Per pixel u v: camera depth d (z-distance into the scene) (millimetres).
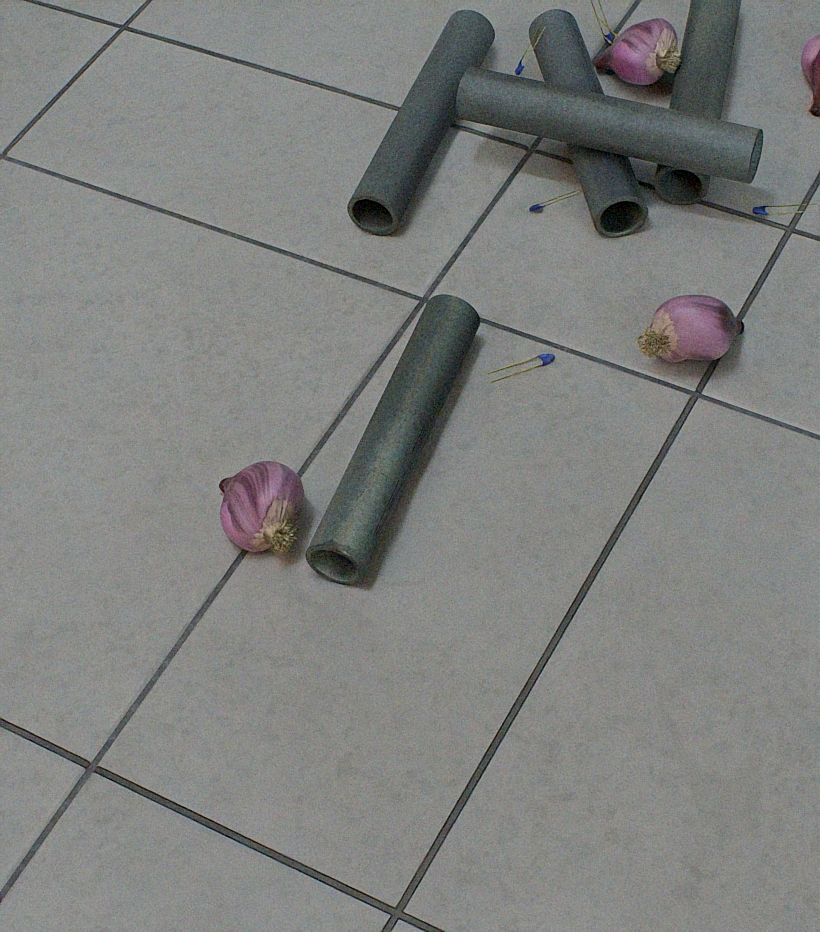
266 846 714
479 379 853
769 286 876
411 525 804
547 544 792
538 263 897
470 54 964
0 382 875
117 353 881
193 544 807
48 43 1034
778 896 684
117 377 871
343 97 984
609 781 720
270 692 757
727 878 691
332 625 775
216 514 816
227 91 995
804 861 692
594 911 687
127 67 1014
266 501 780
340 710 749
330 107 980
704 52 944
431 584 784
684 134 871
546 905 690
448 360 833
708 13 964
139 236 930
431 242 911
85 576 801
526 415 838
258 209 935
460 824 713
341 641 770
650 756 725
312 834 715
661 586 775
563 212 917
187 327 888
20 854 719
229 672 764
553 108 890
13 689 767
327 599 783
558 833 708
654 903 687
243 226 928
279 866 708
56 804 732
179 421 851
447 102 943
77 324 895
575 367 853
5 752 748
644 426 829
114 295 905
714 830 703
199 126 979
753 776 716
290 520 788
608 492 807
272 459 833
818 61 940
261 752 740
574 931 682
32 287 913
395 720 744
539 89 895
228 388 862
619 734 732
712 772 719
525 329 871
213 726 749
